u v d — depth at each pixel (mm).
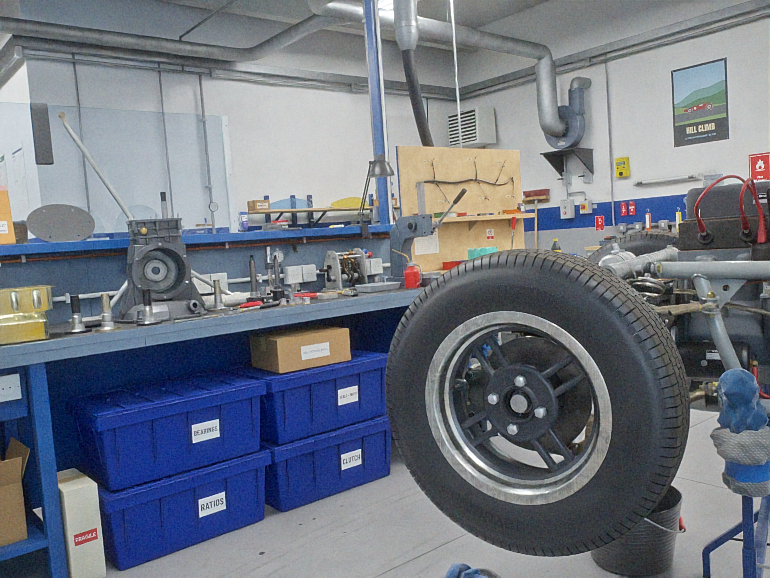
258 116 6589
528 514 1274
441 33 5773
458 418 1387
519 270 1239
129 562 2455
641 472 1156
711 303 1430
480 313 1288
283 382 2819
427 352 1355
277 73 6607
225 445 2689
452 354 1346
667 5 6230
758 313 1447
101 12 5649
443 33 5785
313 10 4967
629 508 1177
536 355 1358
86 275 2949
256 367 3084
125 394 2710
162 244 2735
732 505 2631
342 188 7234
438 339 1339
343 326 3789
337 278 3560
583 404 1317
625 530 1193
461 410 1406
